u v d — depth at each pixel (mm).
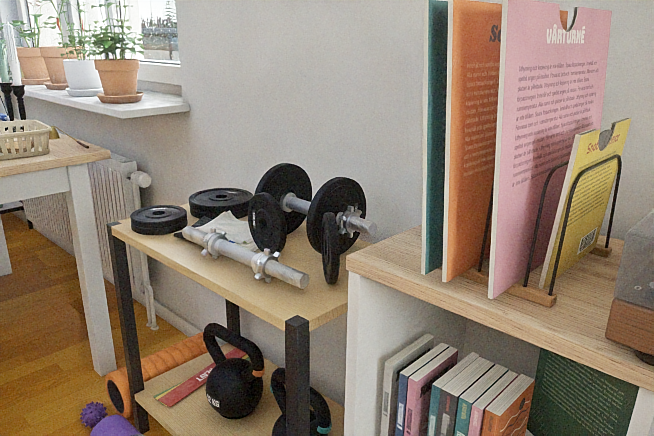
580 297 627
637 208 812
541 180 637
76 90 1720
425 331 920
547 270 611
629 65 773
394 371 809
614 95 796
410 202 1113
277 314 877
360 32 1097
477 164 638
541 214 656
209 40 1458
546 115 615
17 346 1869
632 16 755
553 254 608
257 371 1251
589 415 783
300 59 1235
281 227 1041
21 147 1381
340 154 1219
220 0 1385
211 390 1300
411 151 1081
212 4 1412
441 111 616
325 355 1434
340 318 1355
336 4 1123
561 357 824
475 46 589
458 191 617
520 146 578
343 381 1408
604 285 657
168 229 1211
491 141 654
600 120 758
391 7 1031
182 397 1399
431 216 640
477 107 615
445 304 639
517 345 970
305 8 1186
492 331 1000
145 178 1760
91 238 1571
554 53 602
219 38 1425
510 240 602
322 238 1026
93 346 1687
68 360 1795
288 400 907
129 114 1469
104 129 2055
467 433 732
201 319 1872
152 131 1796
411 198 1109
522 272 644
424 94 593
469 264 669
